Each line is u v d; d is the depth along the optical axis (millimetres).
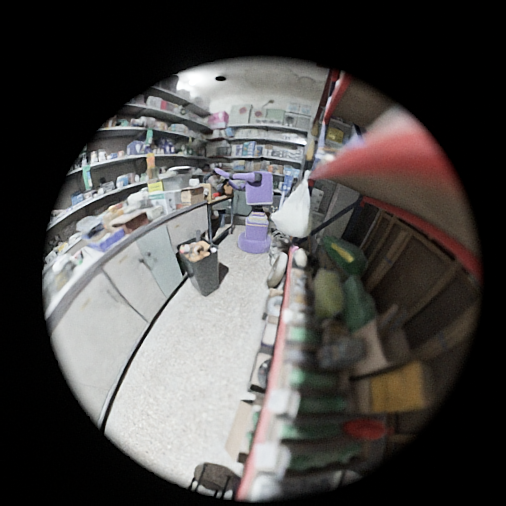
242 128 1698
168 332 874
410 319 433
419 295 406
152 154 848
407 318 449
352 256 781
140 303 695
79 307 205
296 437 248
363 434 159
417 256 447
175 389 572
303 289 815
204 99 904
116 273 459
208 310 1122
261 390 702
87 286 261
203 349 856
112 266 422
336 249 953
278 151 1904
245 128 1695
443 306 222
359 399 317
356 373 395
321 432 256
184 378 654
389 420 209
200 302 1167
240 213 3087
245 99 1086
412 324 411
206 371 738
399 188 201
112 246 395
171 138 1130
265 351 844
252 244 1815
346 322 657
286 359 509
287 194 2391
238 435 388
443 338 139
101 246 323
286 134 1585
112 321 436
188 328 952
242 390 687
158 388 528
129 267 556
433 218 168
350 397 342
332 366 481
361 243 1103
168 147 1058
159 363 667
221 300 1230
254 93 936
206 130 1572
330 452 166
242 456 295
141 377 527
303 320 690
